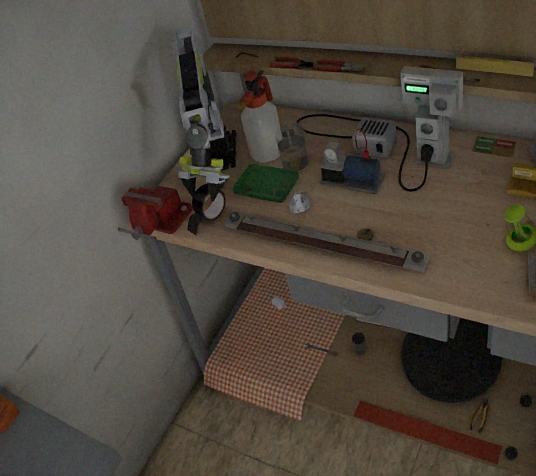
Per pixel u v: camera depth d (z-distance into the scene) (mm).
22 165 1663
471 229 1660
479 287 1516
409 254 1625
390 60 1907
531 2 1585
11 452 1545
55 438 1549
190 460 2395
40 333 1825
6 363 1724
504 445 1947
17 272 1710
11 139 1614
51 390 1902
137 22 1961
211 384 2467
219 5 2136
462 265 1579
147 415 2383
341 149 2047
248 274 2907
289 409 2286
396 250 1628
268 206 1926
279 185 1982
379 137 1927
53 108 1724
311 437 2348
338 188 1910
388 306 1677
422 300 1546
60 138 1768
